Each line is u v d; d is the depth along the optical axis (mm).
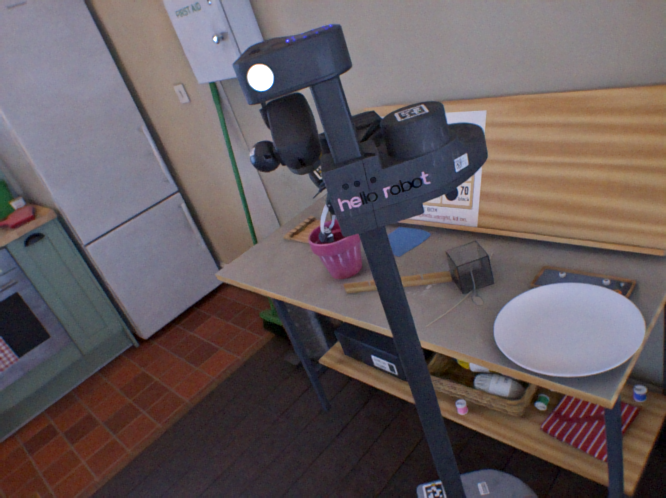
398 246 1426
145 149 2716
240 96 2061
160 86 2449
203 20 1730
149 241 2808
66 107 2416
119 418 2409
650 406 1372
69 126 2438
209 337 2775
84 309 2687
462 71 1340
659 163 1026
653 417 1342
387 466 1730
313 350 2285
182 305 3009
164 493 1932
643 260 1059
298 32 1652
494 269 1196
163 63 2313
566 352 904
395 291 743
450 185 660
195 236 3002
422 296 1195
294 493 1752
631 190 1068
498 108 1267
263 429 2058
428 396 848
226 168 2465
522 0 1140
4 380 2420
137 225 2747
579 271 1077
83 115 2474
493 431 1463
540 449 1369
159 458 2099
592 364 857
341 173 634
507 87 1282
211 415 2228
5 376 2421
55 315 2581
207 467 1976
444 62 1361
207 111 2280
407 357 805
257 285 1489
